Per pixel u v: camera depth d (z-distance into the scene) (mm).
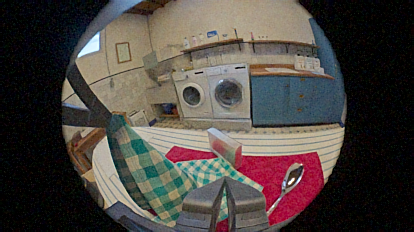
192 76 1681
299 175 119
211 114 1864
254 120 1582
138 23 1779
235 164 195
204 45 1717
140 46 2030
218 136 225
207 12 1568
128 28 1574
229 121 1712
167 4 1662
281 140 240
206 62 2081
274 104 1361
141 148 70
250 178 174
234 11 1395
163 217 65
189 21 1773
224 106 1707
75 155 636
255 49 1620
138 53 2018
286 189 116
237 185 74
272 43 1434
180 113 2165
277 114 1398
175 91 1934
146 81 2337
